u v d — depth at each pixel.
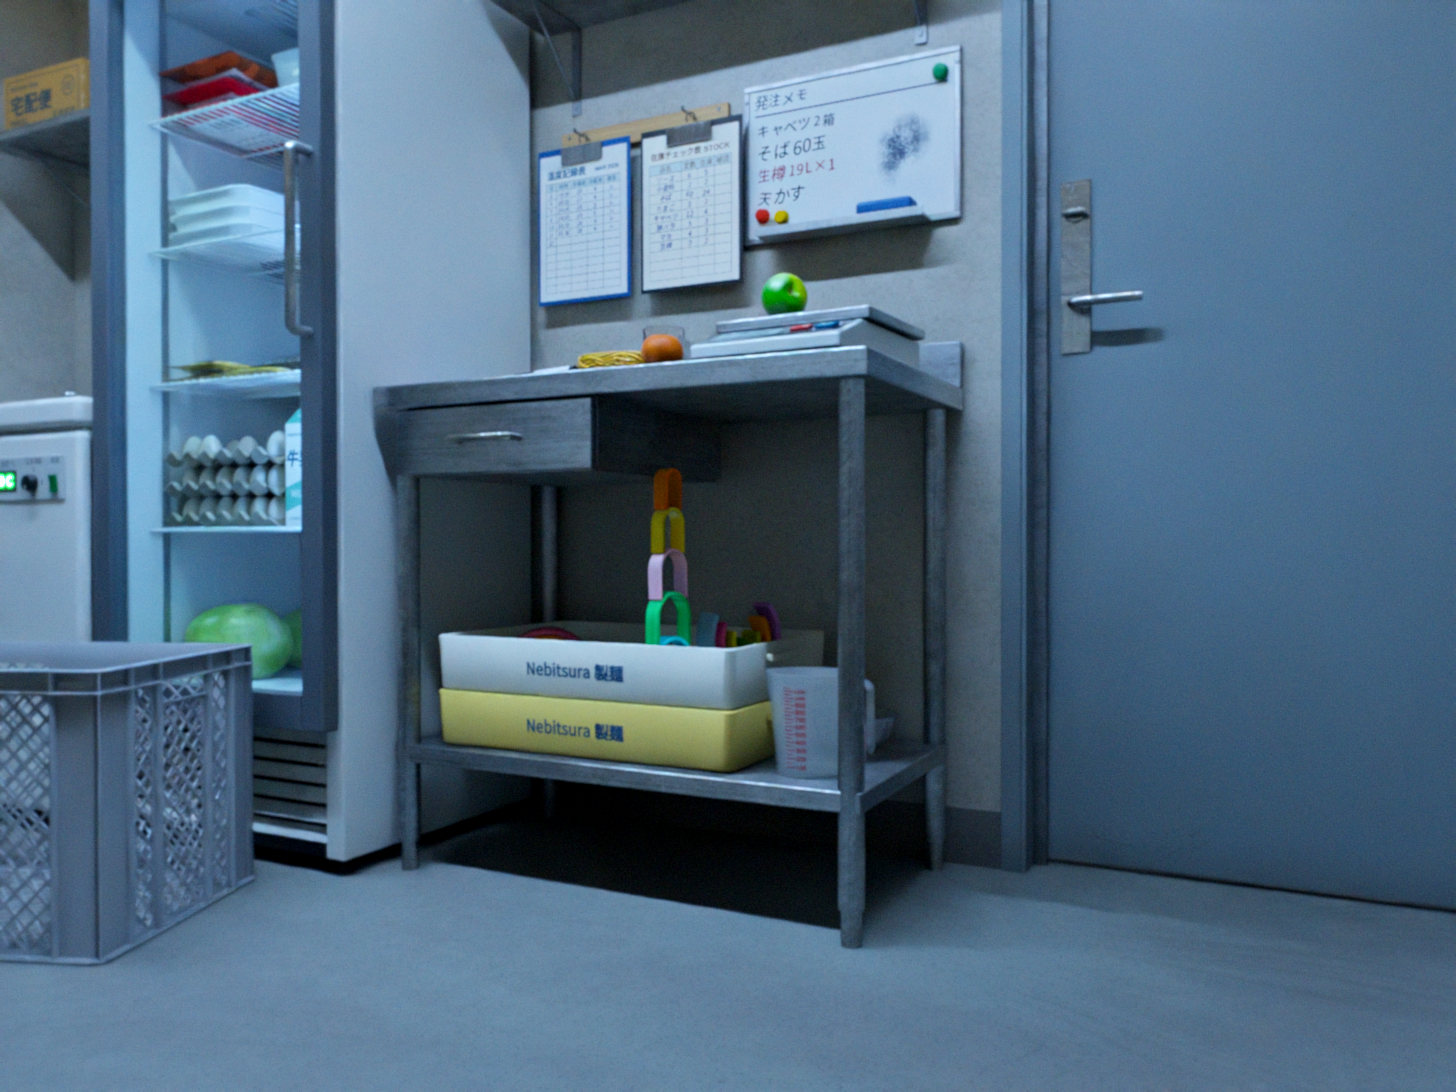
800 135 2.091
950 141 1.961
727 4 2.169
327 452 1.857
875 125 2.024
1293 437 1.798
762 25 2.135
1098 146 1.930
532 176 2.385
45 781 2.169
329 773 1.905
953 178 1.959
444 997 1.406
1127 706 1.918
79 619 2.120
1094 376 1.937
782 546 2.127
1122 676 1.921
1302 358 1.791
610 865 1.971
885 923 1.672
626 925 1.666
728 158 2.128
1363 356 1.752
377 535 1.959
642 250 2.219
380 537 1.965
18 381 2.963
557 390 1.749
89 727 1.520
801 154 2.090
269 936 1.622
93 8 2.102
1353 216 1.757
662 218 2.195
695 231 2.162
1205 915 1.706
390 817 1.989
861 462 1.562
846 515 1.559
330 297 1.862
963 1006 1.376
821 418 2.088
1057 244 1.963
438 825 2.101
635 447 1.840
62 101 2.721
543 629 2.009
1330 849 1.780
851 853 1.563
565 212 2.300
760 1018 1.343
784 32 2.115
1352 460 1.761
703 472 2.051
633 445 1.834
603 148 2.256
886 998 1.400
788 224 2.037
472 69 2.180
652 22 2.246
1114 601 1.926
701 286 2.159
